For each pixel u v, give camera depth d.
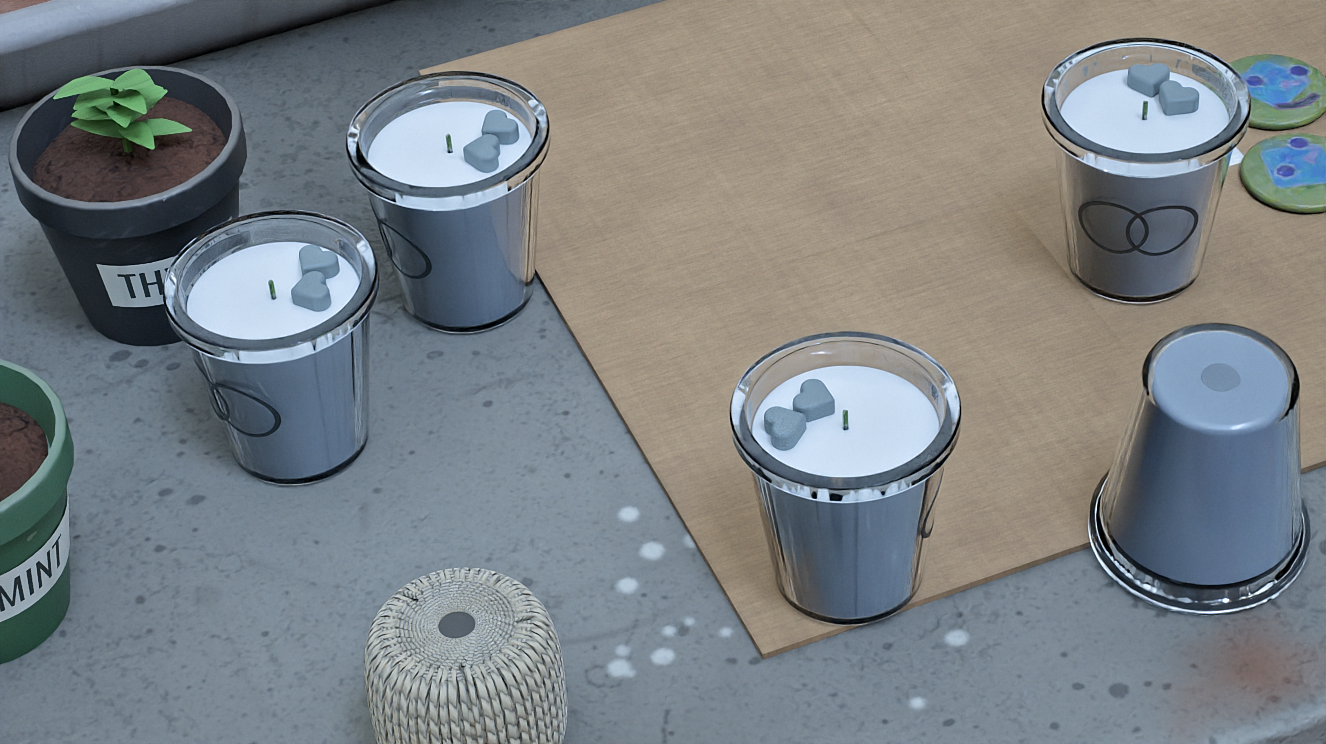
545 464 1.266
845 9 1.494
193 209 1.278
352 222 1.396
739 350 1.308
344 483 1.265
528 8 1.516
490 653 1.091
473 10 1.518
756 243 1.362
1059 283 1.329
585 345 1.317
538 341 1.325
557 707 1.116
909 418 1.150
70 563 1.239
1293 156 1.376
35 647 1.204
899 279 1.337
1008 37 1.468
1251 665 1.159
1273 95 1.411
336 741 1.158
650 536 1.231
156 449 1.288
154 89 1.290
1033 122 1.416
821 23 1.486
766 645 1.177
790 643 1.177
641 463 1.263
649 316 1.328
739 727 1.151
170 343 1.338
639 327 1.323
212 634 1.204
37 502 1.143
